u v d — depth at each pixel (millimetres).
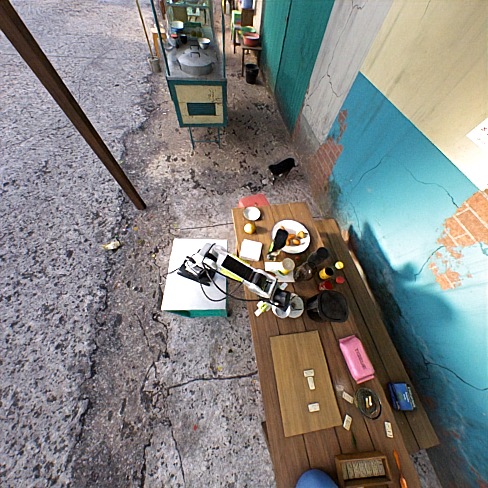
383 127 1347
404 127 1203
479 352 963
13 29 838
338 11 1647
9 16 807
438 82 1007
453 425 1119
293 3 2492
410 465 737
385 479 692
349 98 1630
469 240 952
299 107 2662
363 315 1299
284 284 823
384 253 1458
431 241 1124
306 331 949
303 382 830
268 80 3762
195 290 996
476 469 1032
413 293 1267
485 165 869
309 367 860
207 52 2212
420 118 1111
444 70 977
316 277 1089
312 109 2217
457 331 1046
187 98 2037
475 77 869
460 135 943
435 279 1126
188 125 2290
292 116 2903
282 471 698
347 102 1658
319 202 2289
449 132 985
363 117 1508
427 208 1125
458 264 1008
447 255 1052
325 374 852
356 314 1298
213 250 701
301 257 1145
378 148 1406
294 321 960
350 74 1594
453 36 928
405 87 1174
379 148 1397
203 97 2054
